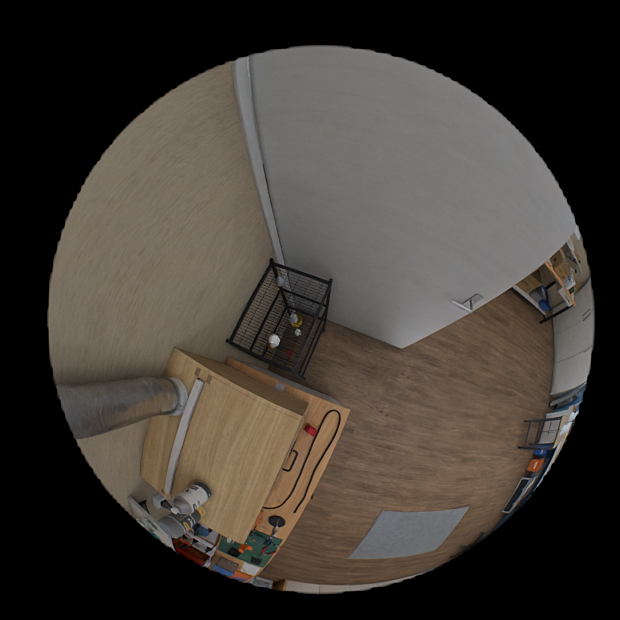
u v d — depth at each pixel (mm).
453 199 416
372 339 1732
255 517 355
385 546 1033
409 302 999
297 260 1065
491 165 257
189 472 385
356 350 1700
